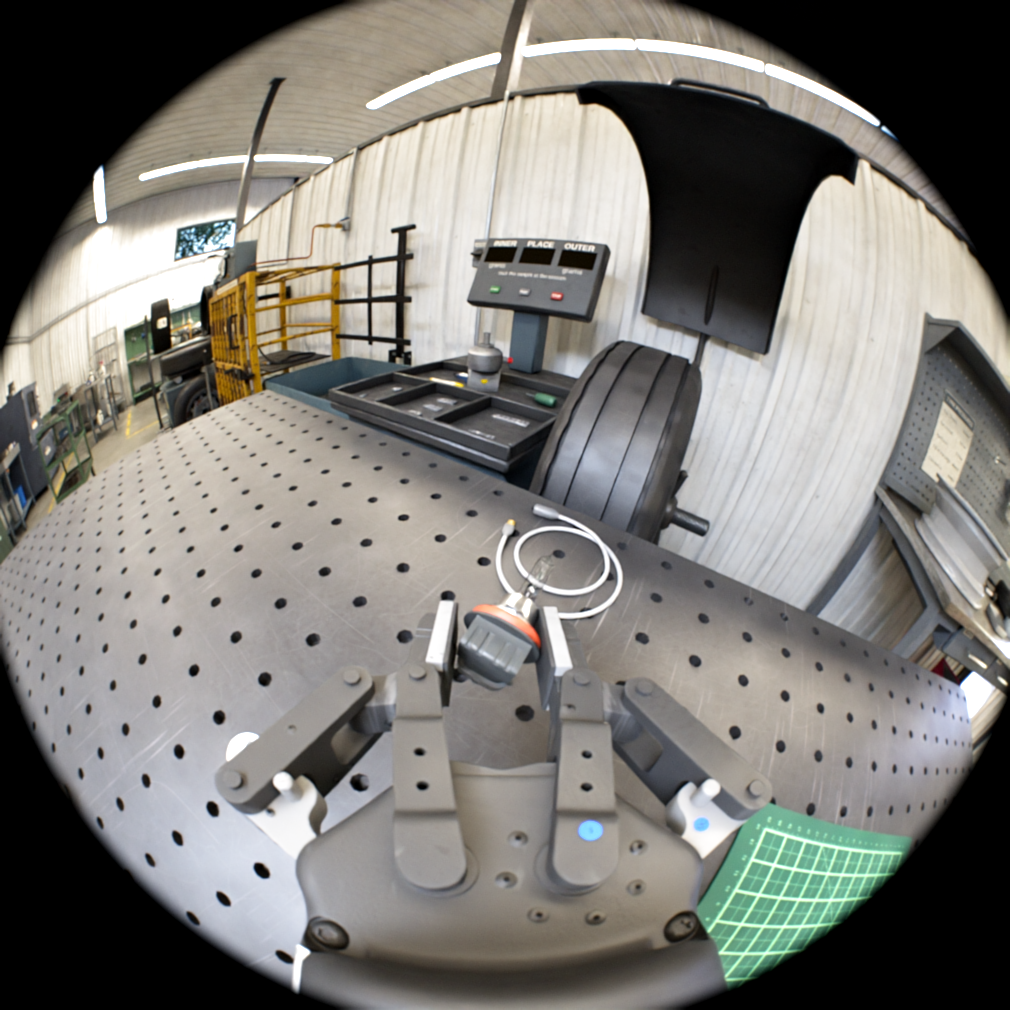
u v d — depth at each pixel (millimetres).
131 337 2857
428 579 282
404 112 2412
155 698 124
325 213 1311
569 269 780
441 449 670
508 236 1018
